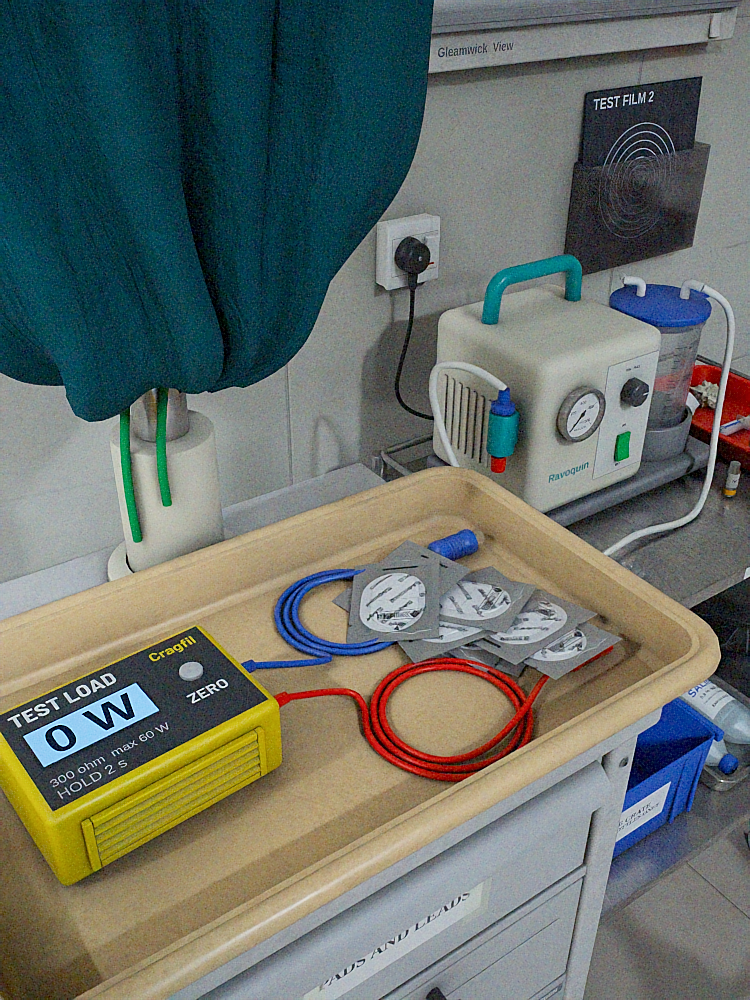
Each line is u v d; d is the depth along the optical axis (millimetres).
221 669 623
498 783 573
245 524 883
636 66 1402
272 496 924
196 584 759
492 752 650
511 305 1202
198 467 747
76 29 499
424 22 631
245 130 570
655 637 721
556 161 1396
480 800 564
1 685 693
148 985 467
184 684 612
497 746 654
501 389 1089
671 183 1531
